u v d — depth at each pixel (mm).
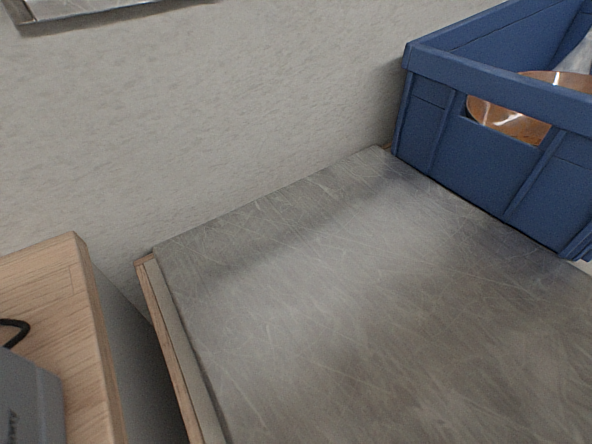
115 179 375
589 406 242
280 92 418
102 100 322
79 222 385
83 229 393
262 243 361
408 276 319
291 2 360
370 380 258
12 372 213
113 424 247
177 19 314
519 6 489
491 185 417
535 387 250
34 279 337
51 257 355
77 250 361
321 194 409
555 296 297
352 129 535
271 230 373
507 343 272
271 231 372
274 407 250
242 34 352
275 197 412
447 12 492
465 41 471
